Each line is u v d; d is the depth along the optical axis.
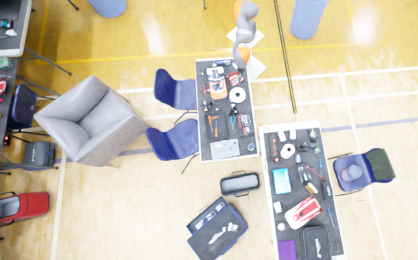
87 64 3.145
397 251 2.872
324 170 2.315
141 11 3.477
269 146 2.326
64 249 2.509
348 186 2.579
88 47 3.218
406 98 3.532
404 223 2.981
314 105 3.331
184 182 2.839
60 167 2.739
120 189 2.740
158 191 2.778
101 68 3.149
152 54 3.291
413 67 3.714
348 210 2.953
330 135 3.224
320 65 3.538
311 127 2.439
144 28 3.399
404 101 3.512
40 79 3.017
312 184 2.262
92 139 2.211
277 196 2.194
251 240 2.732
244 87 2.485
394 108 3.458
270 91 3.321
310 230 2.001
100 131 2.437
